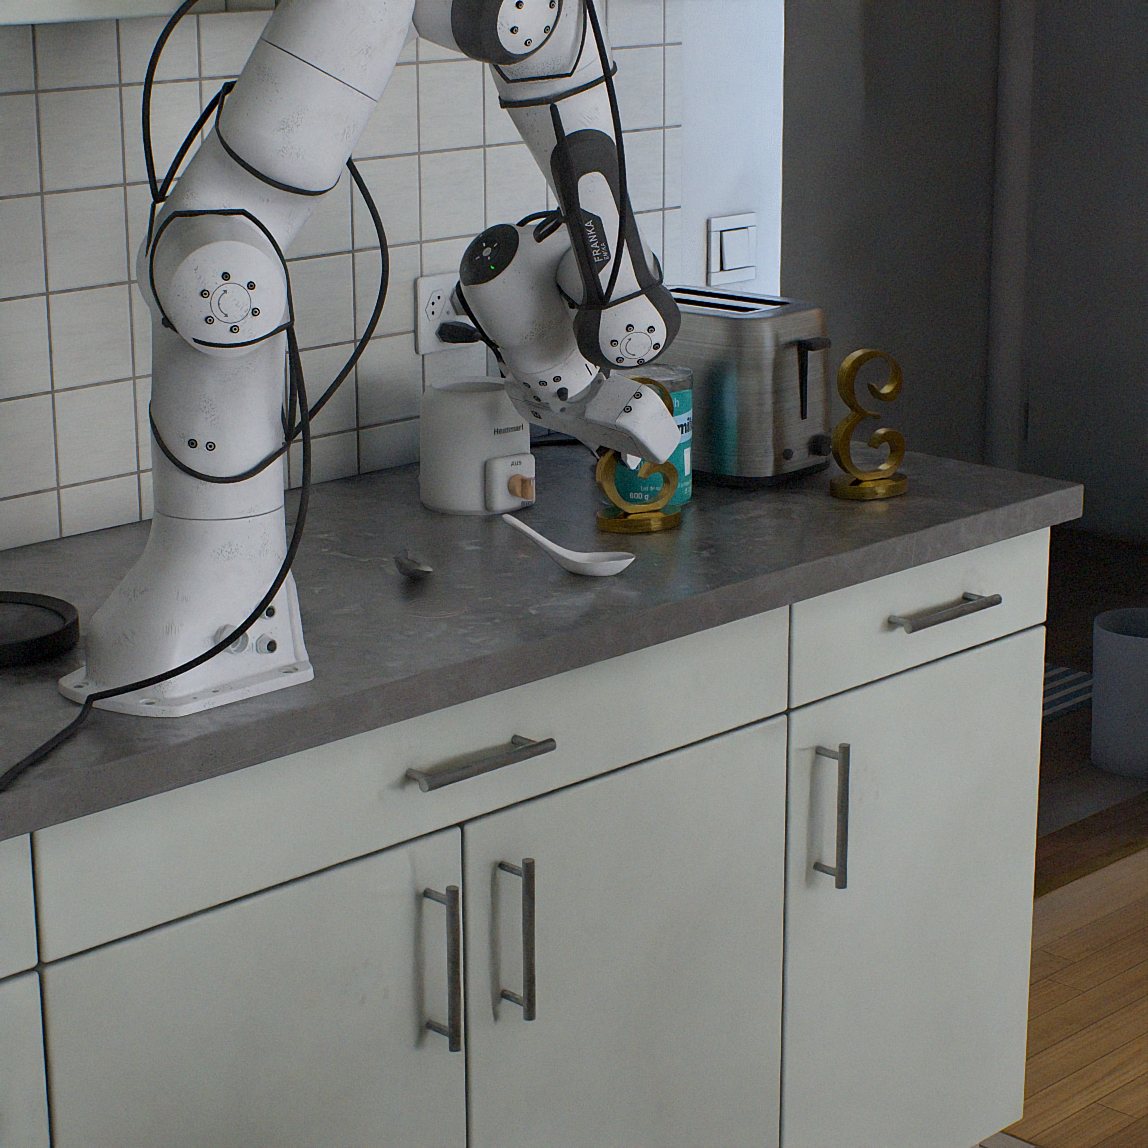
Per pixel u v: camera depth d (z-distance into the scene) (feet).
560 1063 8.250
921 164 20.209
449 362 9.922
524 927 7.845
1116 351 20.293
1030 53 20.441
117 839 6.835
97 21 8.533
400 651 7.531
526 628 7.752
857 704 9.007
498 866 7.882
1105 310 20.293
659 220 10.597
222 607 7.098
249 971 7.247
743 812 8.671
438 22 7.086
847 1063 9.360
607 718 8.107
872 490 9.280
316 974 7.430
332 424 9.567
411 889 7.638
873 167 19.801
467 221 9.854
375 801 7.470
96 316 8.745
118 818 6.825
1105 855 14.078
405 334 9.738
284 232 7.210
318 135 6.947
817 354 9.502
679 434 8.540
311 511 9.162
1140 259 19.979
